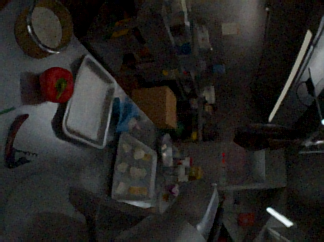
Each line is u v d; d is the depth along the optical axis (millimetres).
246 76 3266
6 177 248
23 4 269
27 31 252
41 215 64
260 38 2348
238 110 3748
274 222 2584
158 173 1048
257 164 2523
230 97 3935
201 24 2261
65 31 364
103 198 143
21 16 250
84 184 462
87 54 467
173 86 3836
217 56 2892
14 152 264
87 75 499
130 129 750
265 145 1220
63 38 366
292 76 1509
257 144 1332
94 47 1378
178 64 1453
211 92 3115
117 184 625
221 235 4027
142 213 135
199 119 3159
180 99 3075
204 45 1385
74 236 60
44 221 60
